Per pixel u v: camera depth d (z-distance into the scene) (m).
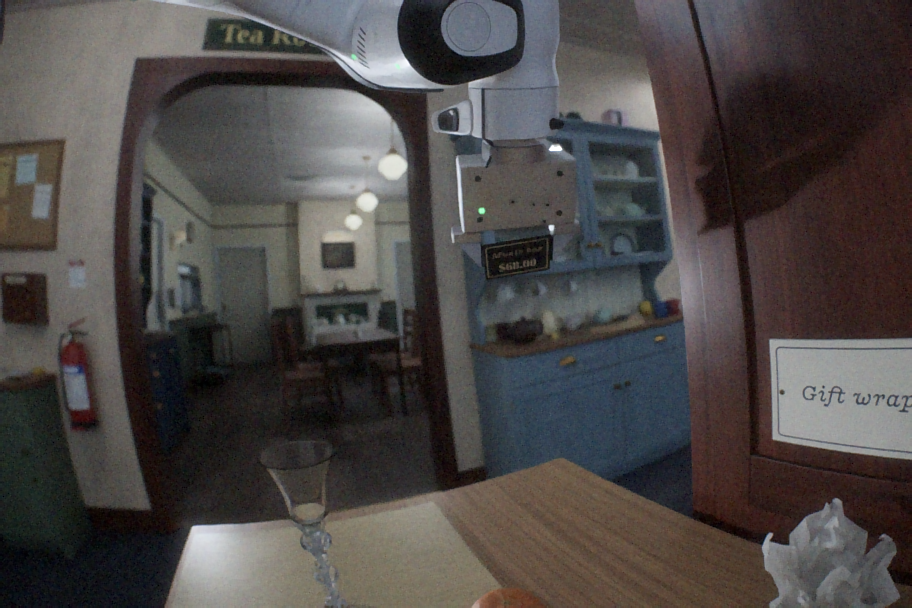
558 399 2.044
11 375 0.917
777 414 0.344
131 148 1.593
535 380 1.994
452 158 2.463
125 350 1.453
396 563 0.354
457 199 2.439
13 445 0.817
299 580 0.303
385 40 0.309
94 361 1.360
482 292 2.199
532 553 0.376
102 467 1.253
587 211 2.460
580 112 2.979
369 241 7.661
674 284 3.163
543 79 0.382
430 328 2.231
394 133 4.548
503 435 2.007
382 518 0.449
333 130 4.191
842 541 0.225
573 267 2.354
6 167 1.171
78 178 1.432
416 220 2.298
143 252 2.799
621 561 0.344
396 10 0.291
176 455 2.329
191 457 2.347
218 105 3.156
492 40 0.320
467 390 2.282
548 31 0.370
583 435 2.078
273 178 5.589
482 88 0.382
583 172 2.491
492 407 2.110
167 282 3.969
